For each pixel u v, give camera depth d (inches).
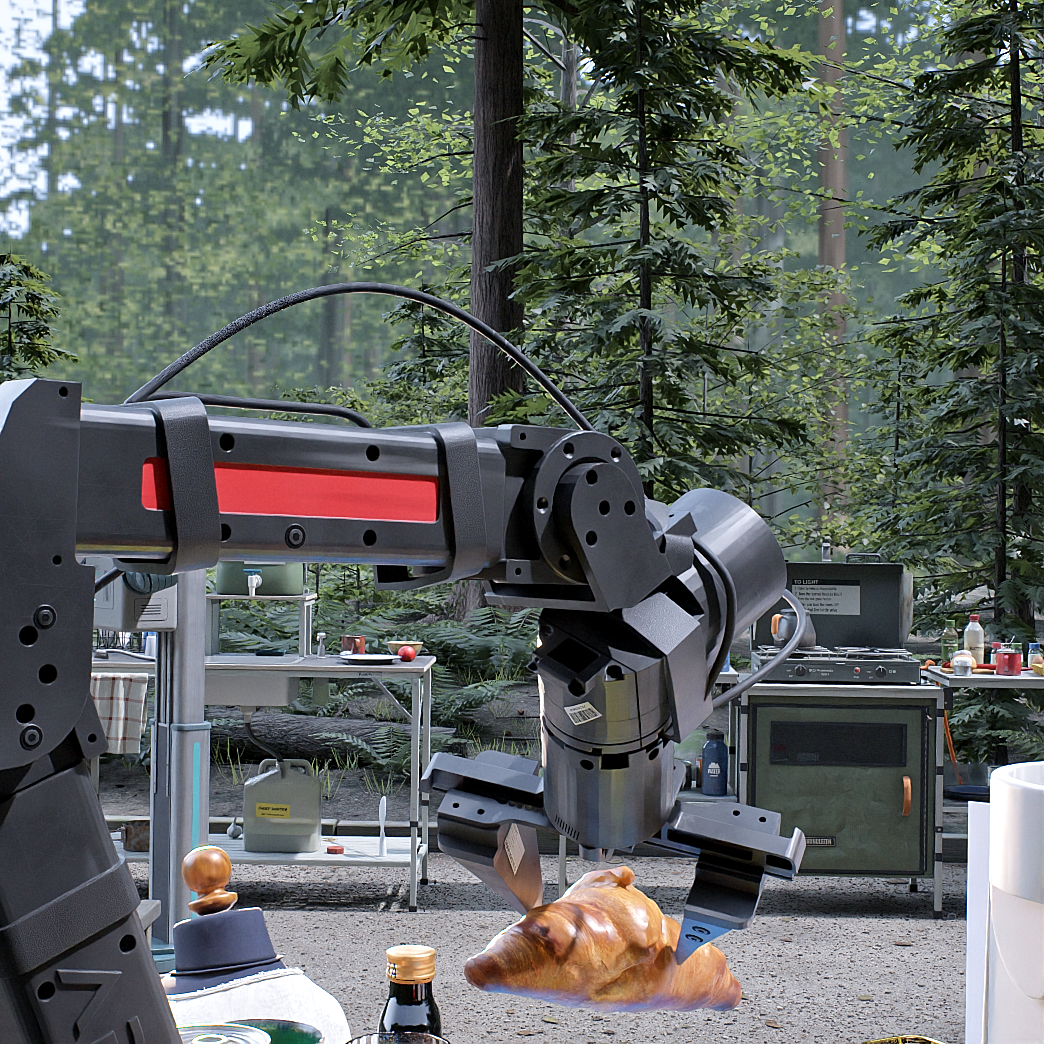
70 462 22.38
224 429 24.53
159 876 209.03
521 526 28.00
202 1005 60.36
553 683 29.25
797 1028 199.01
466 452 27.02
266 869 284.26
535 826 32.65
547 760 31.24
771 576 31.17
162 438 23.91
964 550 377.88
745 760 255.80
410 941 237.25
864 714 255.79
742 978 220.42
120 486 23.53
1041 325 393.89
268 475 25.00
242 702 256.41
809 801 256.04
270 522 24.98
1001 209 397.95
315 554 25.54
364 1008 204.66
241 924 62.12
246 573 268.13
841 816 255.76
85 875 23.26
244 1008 60.51
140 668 255.37
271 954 62.52
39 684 22.15
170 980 62.13
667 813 32.02
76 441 22.43
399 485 26.42
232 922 62.03
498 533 27.57
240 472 24.71
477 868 33.24
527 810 33.21
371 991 212.02
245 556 24.88
